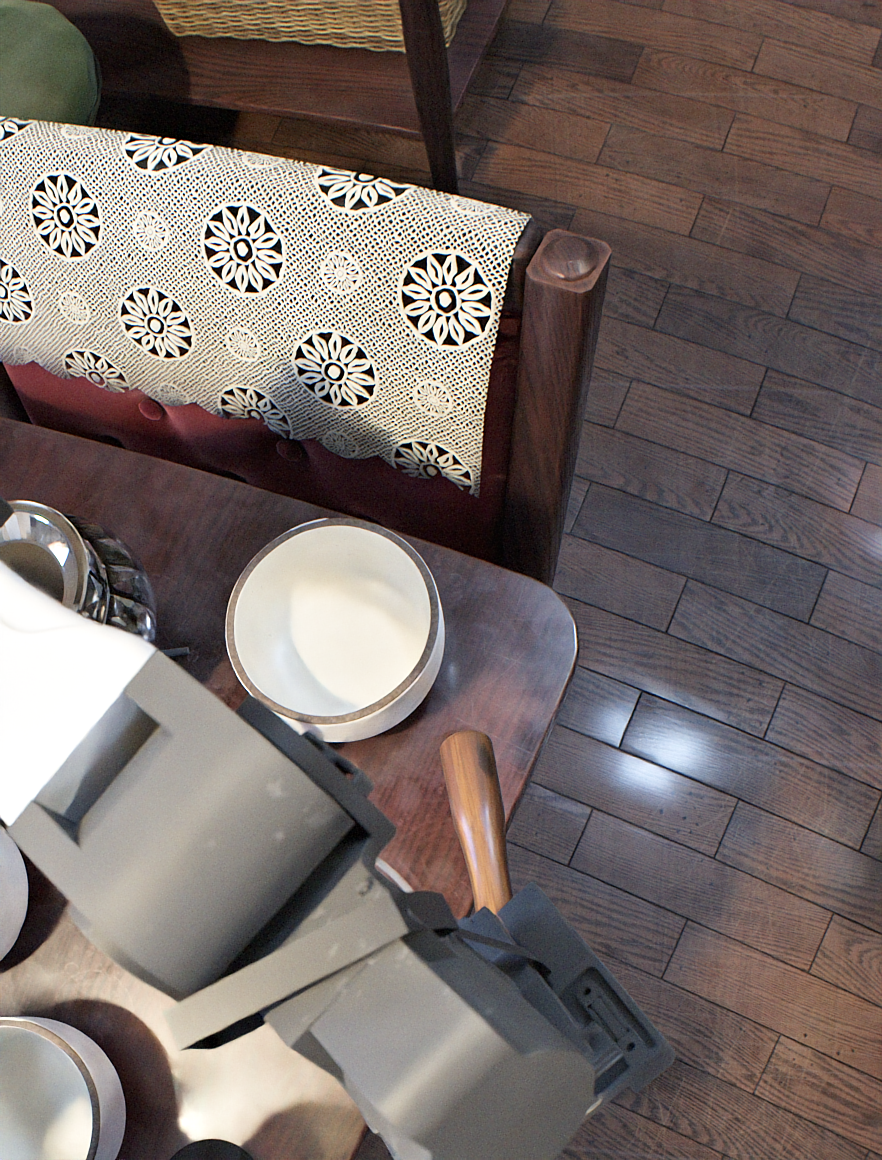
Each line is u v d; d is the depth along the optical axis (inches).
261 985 11.62
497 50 47.89
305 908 12.31
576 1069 11.19
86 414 29.22
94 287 23.72
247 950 12.66
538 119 47.38
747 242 44.47
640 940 46.83
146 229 21.46
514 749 24.49
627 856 46.98
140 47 47.06
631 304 46.35
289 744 11.04
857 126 42.37
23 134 21.23
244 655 24.32
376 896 11.68
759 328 44.51
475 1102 10.70
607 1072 14.96
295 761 11.10
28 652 11.95
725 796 45.62
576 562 47.50
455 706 24.90
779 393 44.36
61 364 26.62
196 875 10.98
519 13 47.43
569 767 47.74
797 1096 44.70
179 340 23.63
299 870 11.42
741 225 44.52
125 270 22.56
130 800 11.16
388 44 42.40
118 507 27.49
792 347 44.07
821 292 43.49
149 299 22.94
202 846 10.90
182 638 26.95
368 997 11.27
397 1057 10.73
